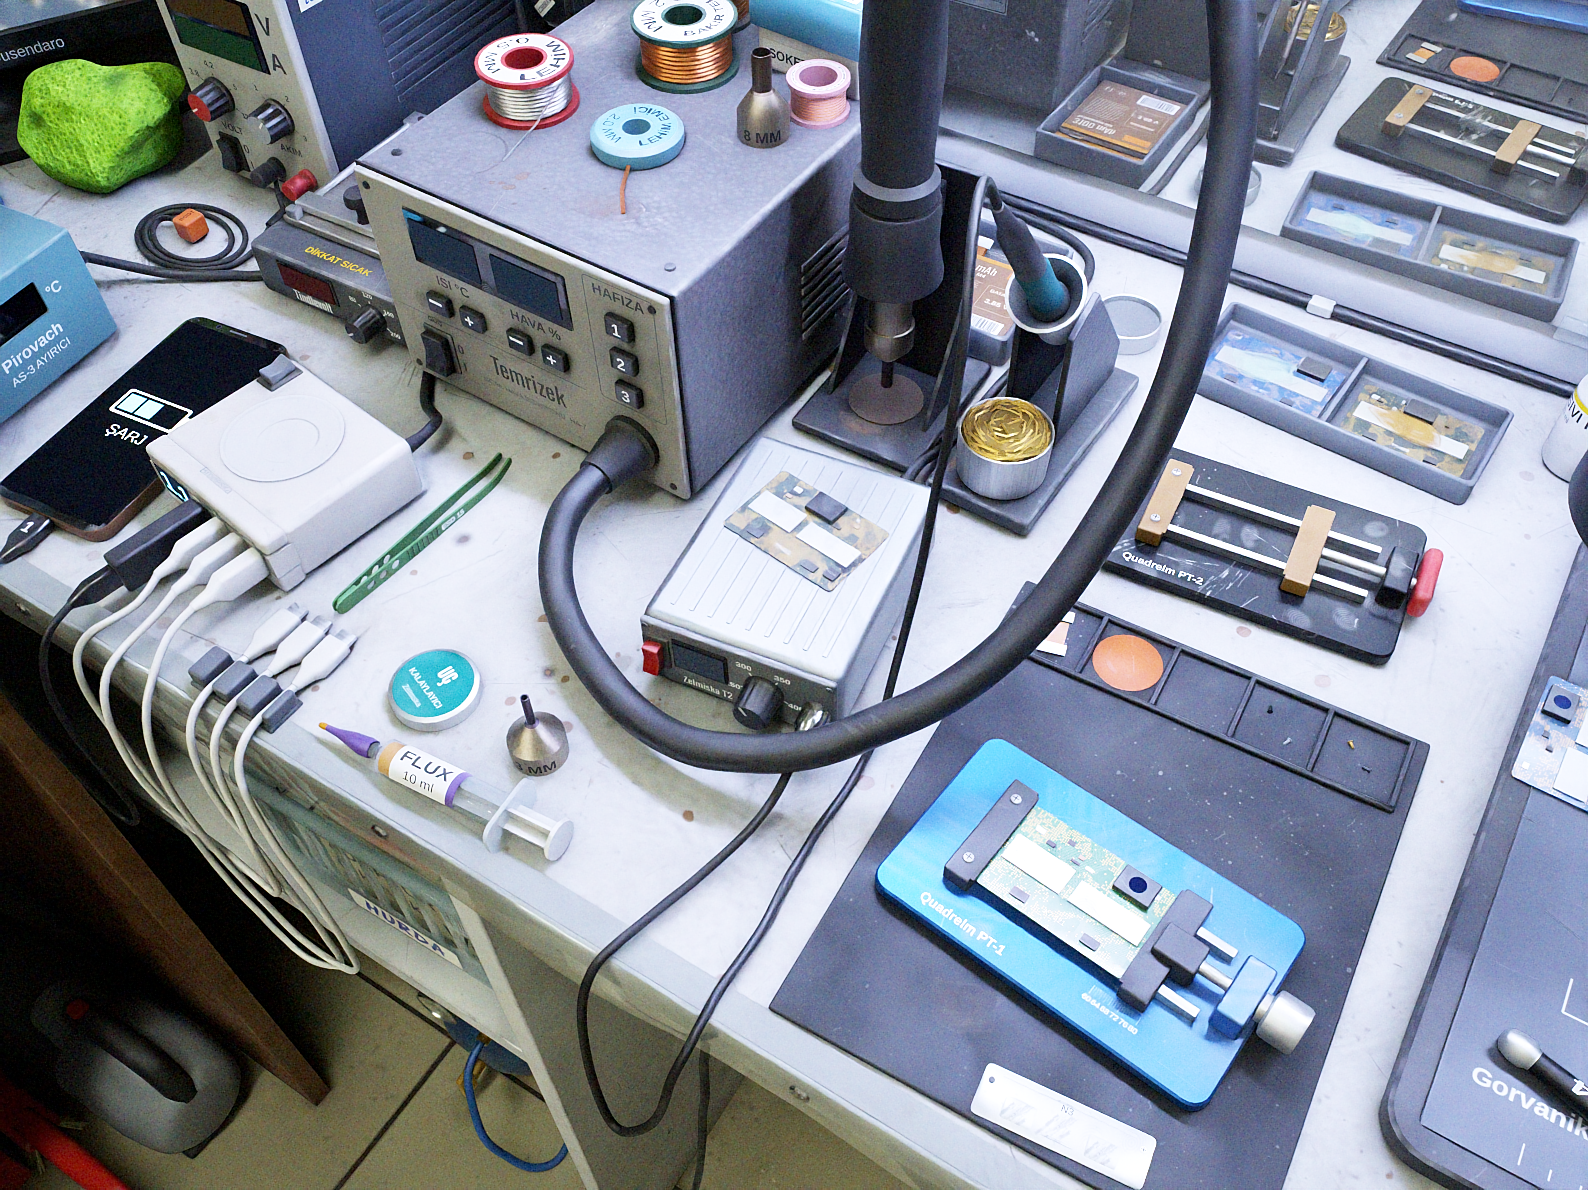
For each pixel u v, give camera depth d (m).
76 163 0.839
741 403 0.682
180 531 0.648
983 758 0.582
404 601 0.655
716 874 0.562
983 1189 0.483
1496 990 0.510
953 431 0.525
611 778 0.592
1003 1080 0.504
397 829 0.577
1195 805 0.576
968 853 0.542
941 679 0.535
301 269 0.759
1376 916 0.546
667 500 0.694
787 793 0.586
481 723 0.610
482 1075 1.267
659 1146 1.102
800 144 0.654
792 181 0.636
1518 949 0.520
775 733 0.605
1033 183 0.836
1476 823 0.572
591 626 0.644
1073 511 0.686
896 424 0.712
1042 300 0.610
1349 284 0.767
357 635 0.643
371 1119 1.242
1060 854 0.546
